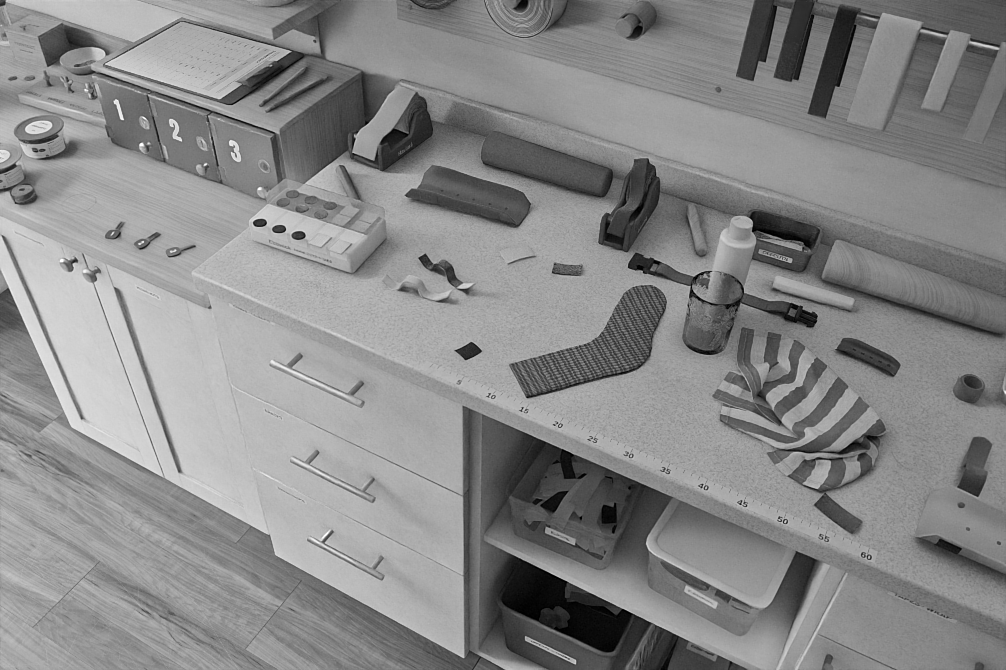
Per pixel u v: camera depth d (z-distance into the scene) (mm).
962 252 1379
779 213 1489
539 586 1896
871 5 1228
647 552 1518
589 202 1557
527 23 1442
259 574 2039
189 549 2082
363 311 1343
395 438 1431
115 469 2244
